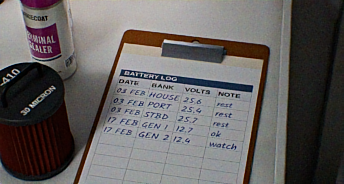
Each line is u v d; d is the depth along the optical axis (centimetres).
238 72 123.0
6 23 132.3
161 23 131.2
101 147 114.3
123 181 110.3
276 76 122.8
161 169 111.5
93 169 111.8
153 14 132.7
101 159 112.9
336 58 152.0
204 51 125.2
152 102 119.5
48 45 117.4
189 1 134.5
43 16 113.3
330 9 148.1
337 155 172.7
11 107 103.6
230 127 116.0
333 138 168.8
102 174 111.2
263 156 112.9
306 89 164.2
